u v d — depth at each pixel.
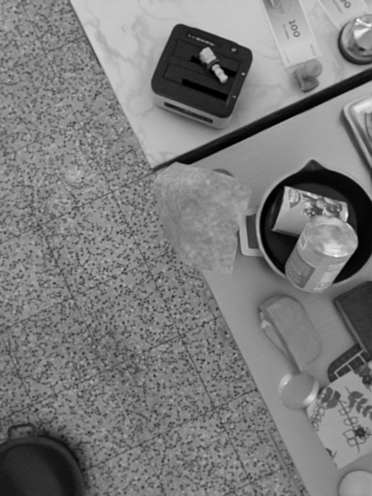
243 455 1.625
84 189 1.673
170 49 0.703
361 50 0.747
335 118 0.774
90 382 1.638
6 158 1.679
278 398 0.750
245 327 0.756
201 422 1.631
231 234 0.723
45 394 1.635
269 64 0.779
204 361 1.642
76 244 1.663
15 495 1.612
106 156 1.679
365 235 0.737
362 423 0.744
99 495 1.617
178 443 1.627
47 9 1.708
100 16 0.783
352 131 0.773
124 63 0.778
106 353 1.643
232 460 1.624
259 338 0.755
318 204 0.685
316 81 0.760
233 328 0.756
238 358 1.643
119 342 1.645
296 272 0.674
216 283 0.760
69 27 1.704
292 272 0.684
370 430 0.743
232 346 1.645
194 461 1.624
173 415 1.632
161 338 1.646
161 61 0.702
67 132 1.684
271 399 0.750
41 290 1.654
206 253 0.756
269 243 0.754
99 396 1.635
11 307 1.651
